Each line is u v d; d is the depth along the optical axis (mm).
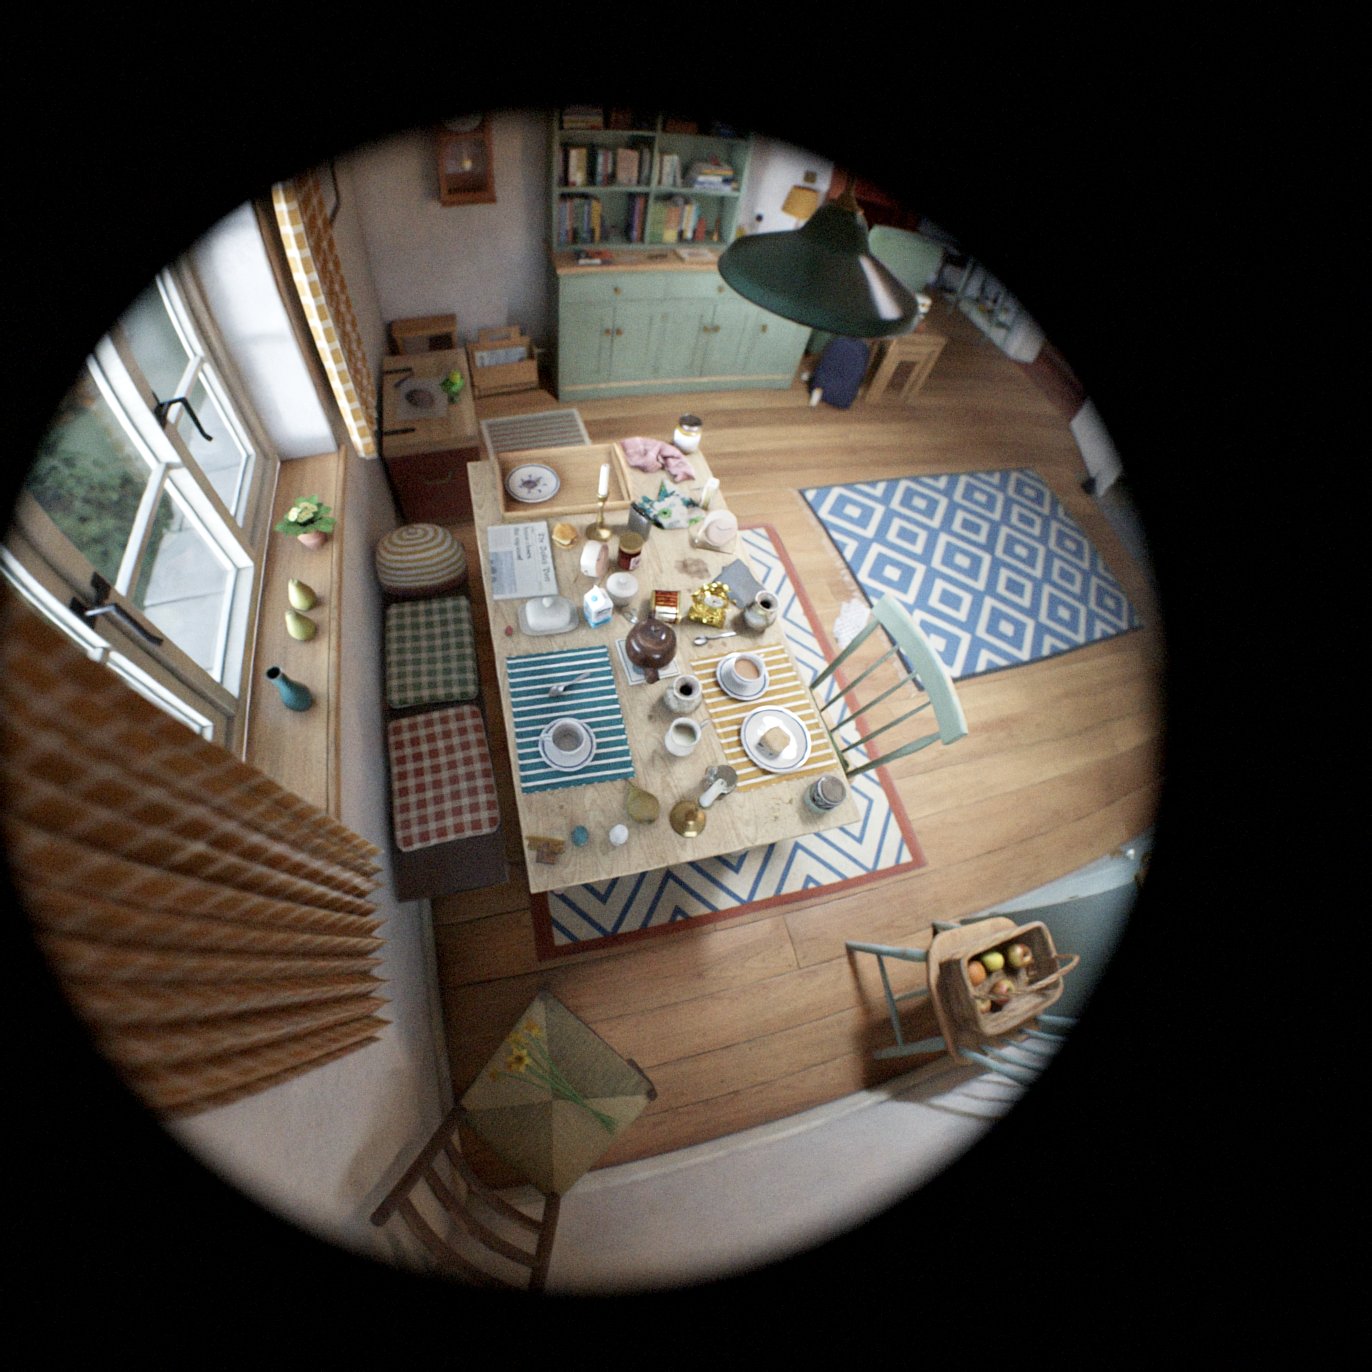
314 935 675
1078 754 2189
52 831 321
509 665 1428
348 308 1388
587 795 1274
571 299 2596
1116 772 2150
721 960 1796
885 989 1616
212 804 529
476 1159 1497
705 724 1299
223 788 520
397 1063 1201
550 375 3289
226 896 495
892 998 1596
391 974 1311
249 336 1227
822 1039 1680
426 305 2838
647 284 2586
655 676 1265
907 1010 1718
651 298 2660
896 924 1856
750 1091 1607
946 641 2437
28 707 307
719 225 2654
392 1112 1085
